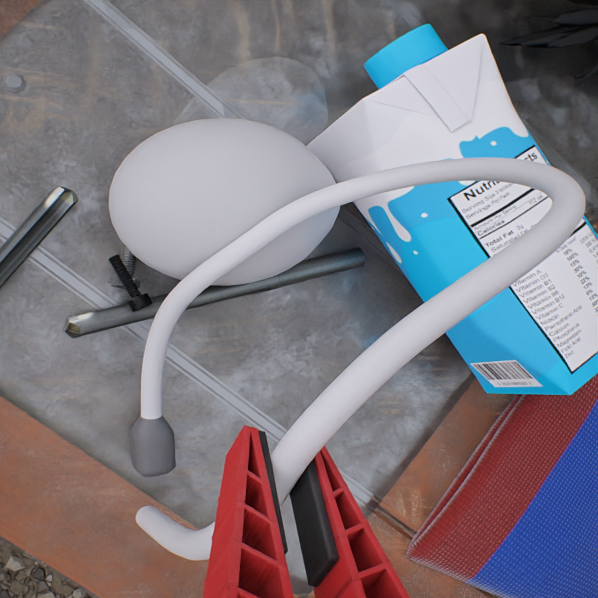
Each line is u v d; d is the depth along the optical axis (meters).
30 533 0.275
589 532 0.345
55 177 0.280
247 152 0.241
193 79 0.298
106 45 0.287
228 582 0.115
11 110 0.275
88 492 0.282
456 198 0.263
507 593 0.336
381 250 0.325
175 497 0.293
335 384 0.145
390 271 0.326
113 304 0.286
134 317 0.279
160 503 0.291
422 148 0.260
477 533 0.327
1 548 0.884
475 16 0.341
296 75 0.313
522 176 0.204
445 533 0.322
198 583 0.296
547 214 0.168
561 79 0.358
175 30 0.296
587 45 0.363
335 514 0.140
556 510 0.339
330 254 0.309
